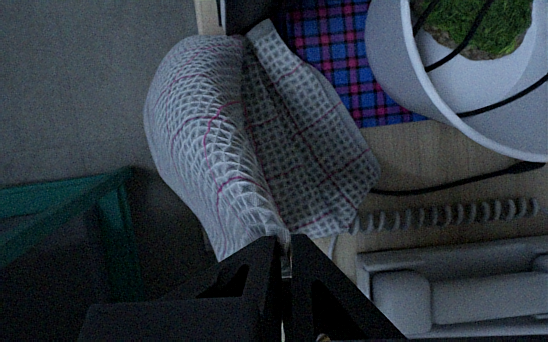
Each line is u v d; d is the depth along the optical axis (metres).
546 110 0.331
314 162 0.385
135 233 1.256
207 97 0.232
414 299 0.356
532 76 0.373
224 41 0.327
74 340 1.023
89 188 0.890
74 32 1.178
